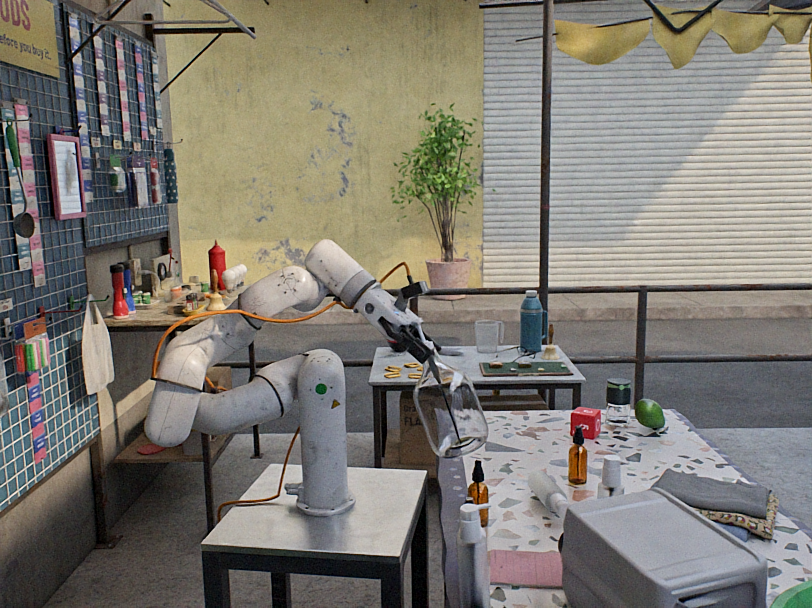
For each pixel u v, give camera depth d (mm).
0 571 2190
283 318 7041
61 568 2556
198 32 3403
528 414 1937
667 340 6155
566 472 1556
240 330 1377
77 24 2614
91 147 2728
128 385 3154
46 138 2401
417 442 3194
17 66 2231
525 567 1171
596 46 3876
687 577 889
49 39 2411
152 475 3421
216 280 2908
